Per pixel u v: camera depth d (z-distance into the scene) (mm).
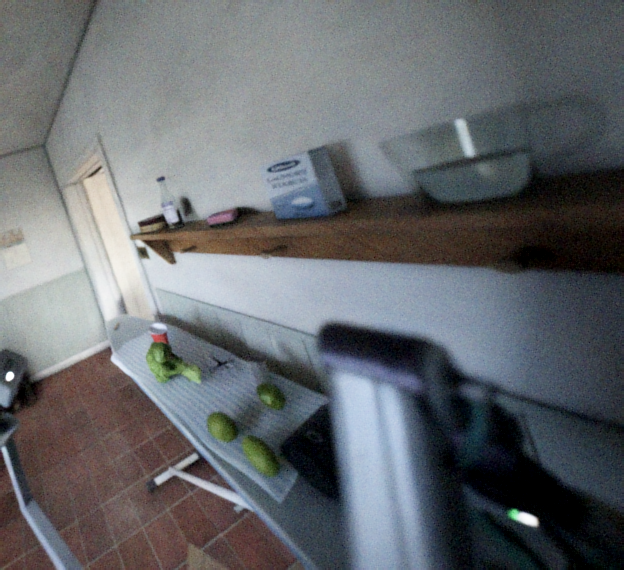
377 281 490
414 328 462
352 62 431
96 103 1291
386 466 167
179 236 767
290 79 517
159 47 804
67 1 987
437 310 429
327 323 217
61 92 1645
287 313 683
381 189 446
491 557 313
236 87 622
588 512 221
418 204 358
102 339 2466
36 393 2120
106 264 2357
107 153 1349
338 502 403
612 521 339
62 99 1702
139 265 1372
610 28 259
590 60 271
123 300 2328
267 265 693
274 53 529
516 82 310
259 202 659
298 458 438
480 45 324
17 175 2435
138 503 1111
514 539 264
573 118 287
